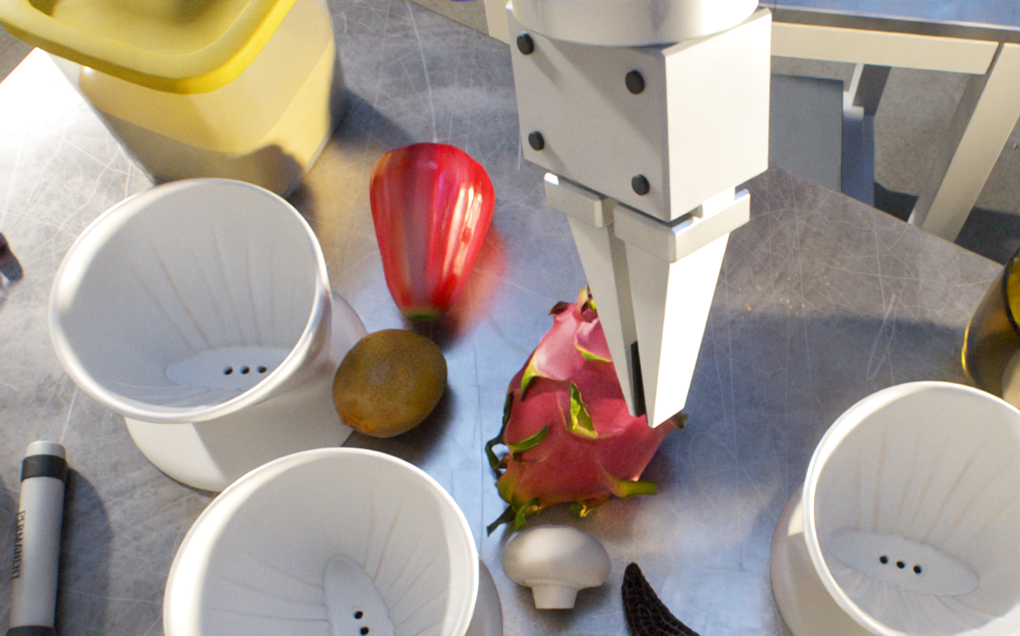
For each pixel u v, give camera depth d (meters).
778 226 0.590
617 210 0.338
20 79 0.604
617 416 0.467
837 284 0.578
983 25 0.766
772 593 0.513
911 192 1.691
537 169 0.597
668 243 0.328
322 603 0.487
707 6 0.288
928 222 0.985
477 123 0.607
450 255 0.530
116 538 0.508
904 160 1.713
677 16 0.286
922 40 0.784
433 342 0.522
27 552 0.485
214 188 0.490
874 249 0.588
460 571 0.434
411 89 0.614
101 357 0.482
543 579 0.473
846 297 0.576
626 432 0.472
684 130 0.305
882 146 1.722
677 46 0.290
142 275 0.502
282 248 0.502
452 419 0.539
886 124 1.738
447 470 0.528
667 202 0.313
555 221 0.585
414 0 1.789
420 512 0.451
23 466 0.503
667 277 0.344
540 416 0.473
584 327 0.466
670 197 0.312
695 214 0.329
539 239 0.580
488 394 0.545
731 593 0.512
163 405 0.469
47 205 0.574
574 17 0.287
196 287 0.516
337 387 0.503
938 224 0.987
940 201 0.955
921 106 1.755
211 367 0.534
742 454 0.539
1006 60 0.794
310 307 0.515
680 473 0.533
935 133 1.736
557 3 0.287
